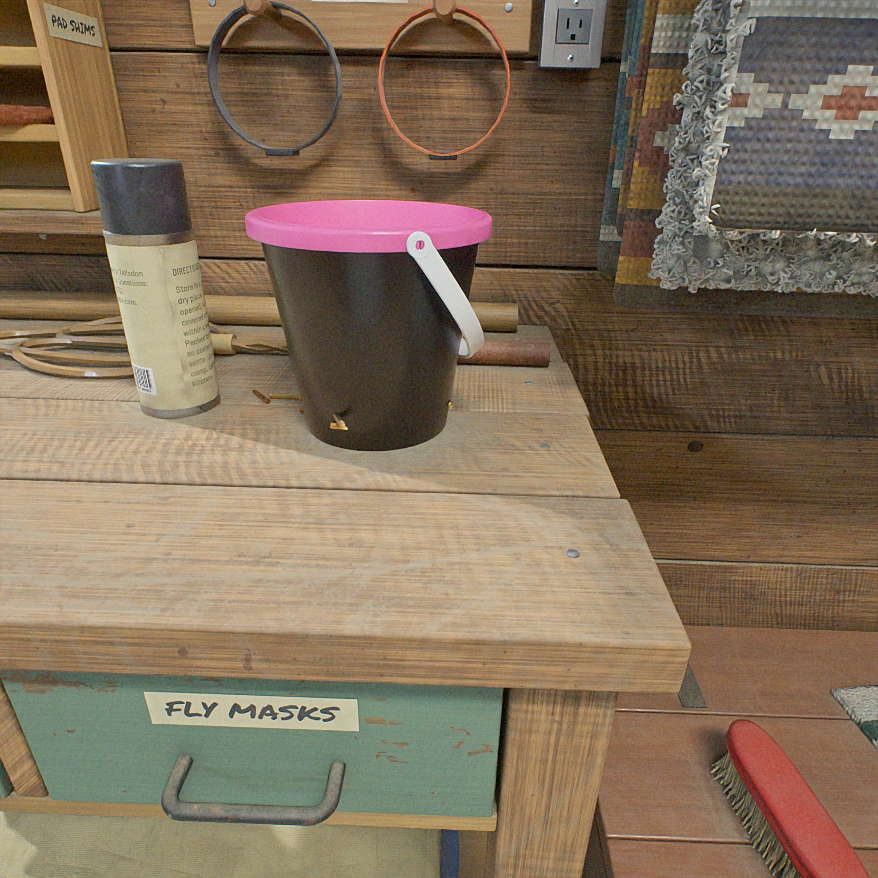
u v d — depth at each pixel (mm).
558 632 315
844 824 666
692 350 825
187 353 516
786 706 802
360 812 432
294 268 416
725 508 933
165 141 730
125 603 328
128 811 438
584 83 692
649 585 349
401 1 647
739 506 931
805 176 378
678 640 312
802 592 1000
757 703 805
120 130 712
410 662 319
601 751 392
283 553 369
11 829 770
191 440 497
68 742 402
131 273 478
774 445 884
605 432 883
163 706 384
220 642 316
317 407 479
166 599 331
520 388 612
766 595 1005
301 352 458
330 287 412
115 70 699
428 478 450
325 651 317
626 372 841
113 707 386
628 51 616
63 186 738
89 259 794
